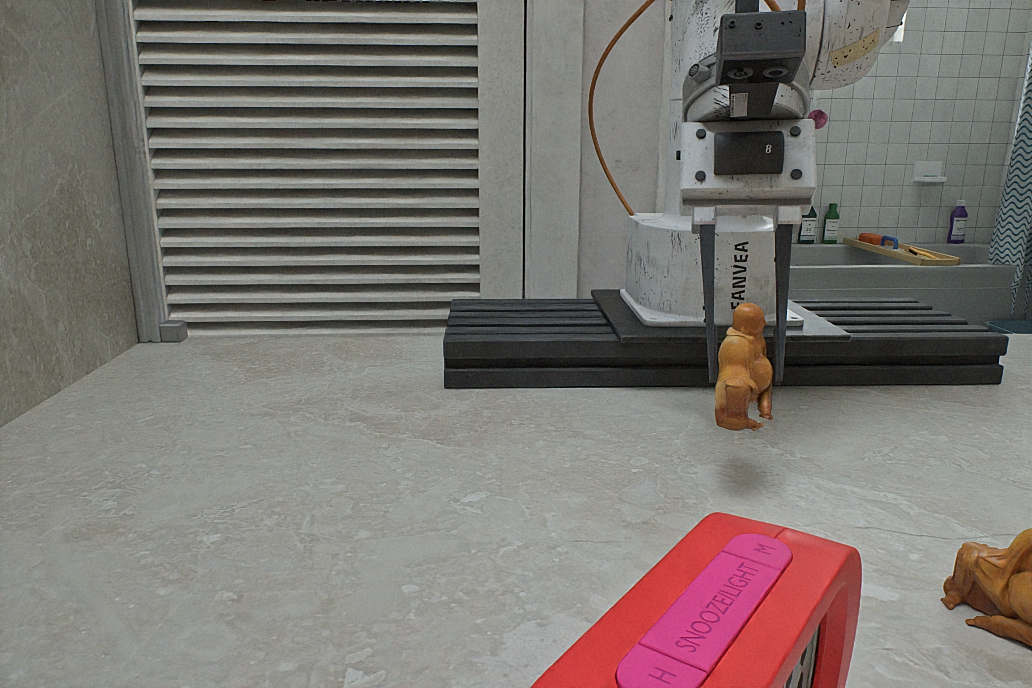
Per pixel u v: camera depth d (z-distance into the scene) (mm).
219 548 376
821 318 644
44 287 579
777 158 448
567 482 448
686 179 464
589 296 1097
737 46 395
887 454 489
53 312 591
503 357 603
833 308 716
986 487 444
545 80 1001
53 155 592
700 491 438
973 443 507
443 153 1053
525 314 680
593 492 436
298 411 559
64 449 491
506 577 353
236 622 320
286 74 1010
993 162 4126
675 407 571
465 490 438
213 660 297
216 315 1080
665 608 198
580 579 352
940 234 4215
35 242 568
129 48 677
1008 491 439
